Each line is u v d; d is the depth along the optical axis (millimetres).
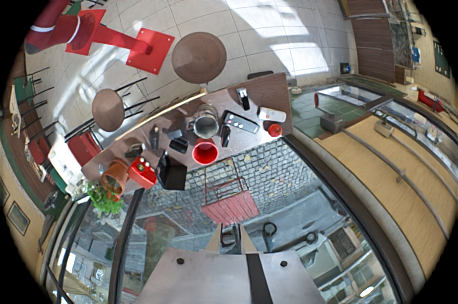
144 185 557
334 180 449
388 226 171
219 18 954
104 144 1399
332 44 1176
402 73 622
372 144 398
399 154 272
